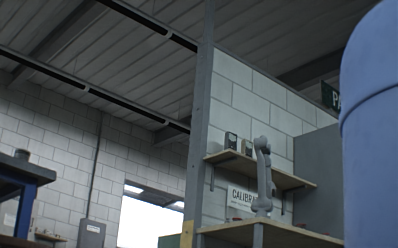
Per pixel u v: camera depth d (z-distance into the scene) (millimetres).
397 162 842
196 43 4885
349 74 1050
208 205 3000
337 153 3361
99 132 7212
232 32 5340
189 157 3136
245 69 3618
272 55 5633
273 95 3748
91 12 4784
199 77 3358
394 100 893
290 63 5744
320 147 3507
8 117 6372
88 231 6529
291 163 3658
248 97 3544
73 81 5743
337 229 3131
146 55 5894
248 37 5400
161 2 4952
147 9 5077
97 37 5664
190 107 7025
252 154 3180
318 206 3333
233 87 3468
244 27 5213
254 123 3506
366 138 934
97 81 6578
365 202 889
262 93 3665
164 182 7777
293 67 5849
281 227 2583
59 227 6395
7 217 5318
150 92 6745
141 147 7685
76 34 5156
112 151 7315
